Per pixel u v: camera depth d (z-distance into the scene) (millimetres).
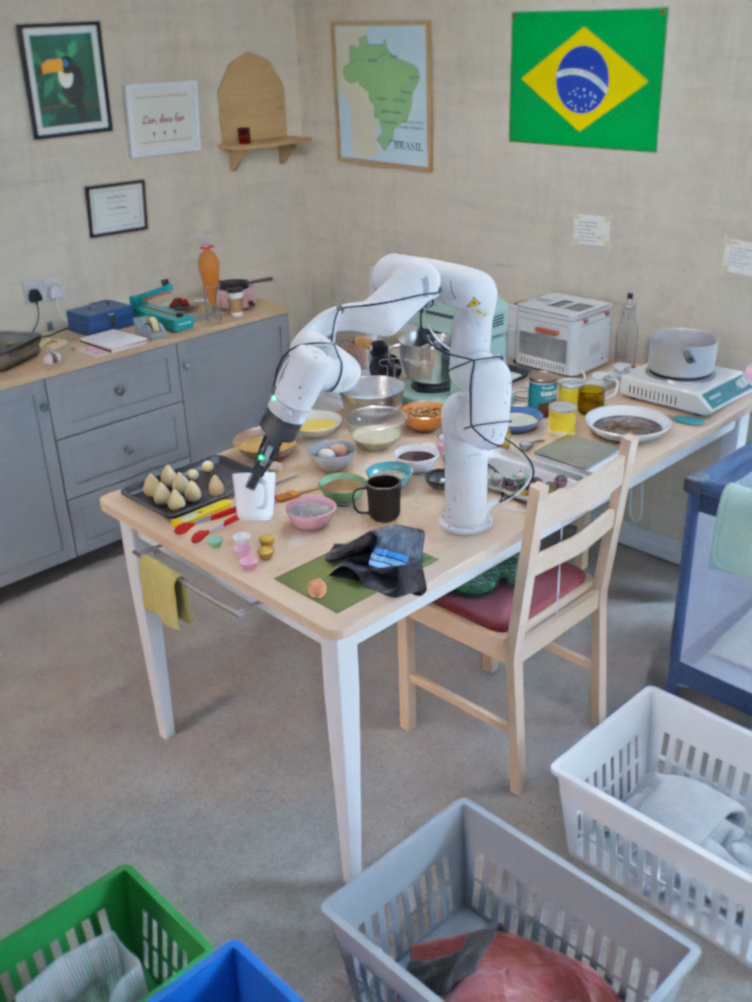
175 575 2236
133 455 3629
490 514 2353
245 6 3913
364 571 2092
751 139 2922
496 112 3536
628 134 3196
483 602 2518
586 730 2788
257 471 1876
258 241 4296
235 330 3783
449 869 2179
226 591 3529
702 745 2437
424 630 3269
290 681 3037
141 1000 1800
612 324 3481
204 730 2836
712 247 3121
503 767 2661
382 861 2021
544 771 2642
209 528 2329
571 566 2669
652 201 3217
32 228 3572
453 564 2143
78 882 2340
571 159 3381
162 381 3623
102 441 3519
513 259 3698
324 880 2327
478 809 2146
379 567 2087
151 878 2346
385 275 1972
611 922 1934
